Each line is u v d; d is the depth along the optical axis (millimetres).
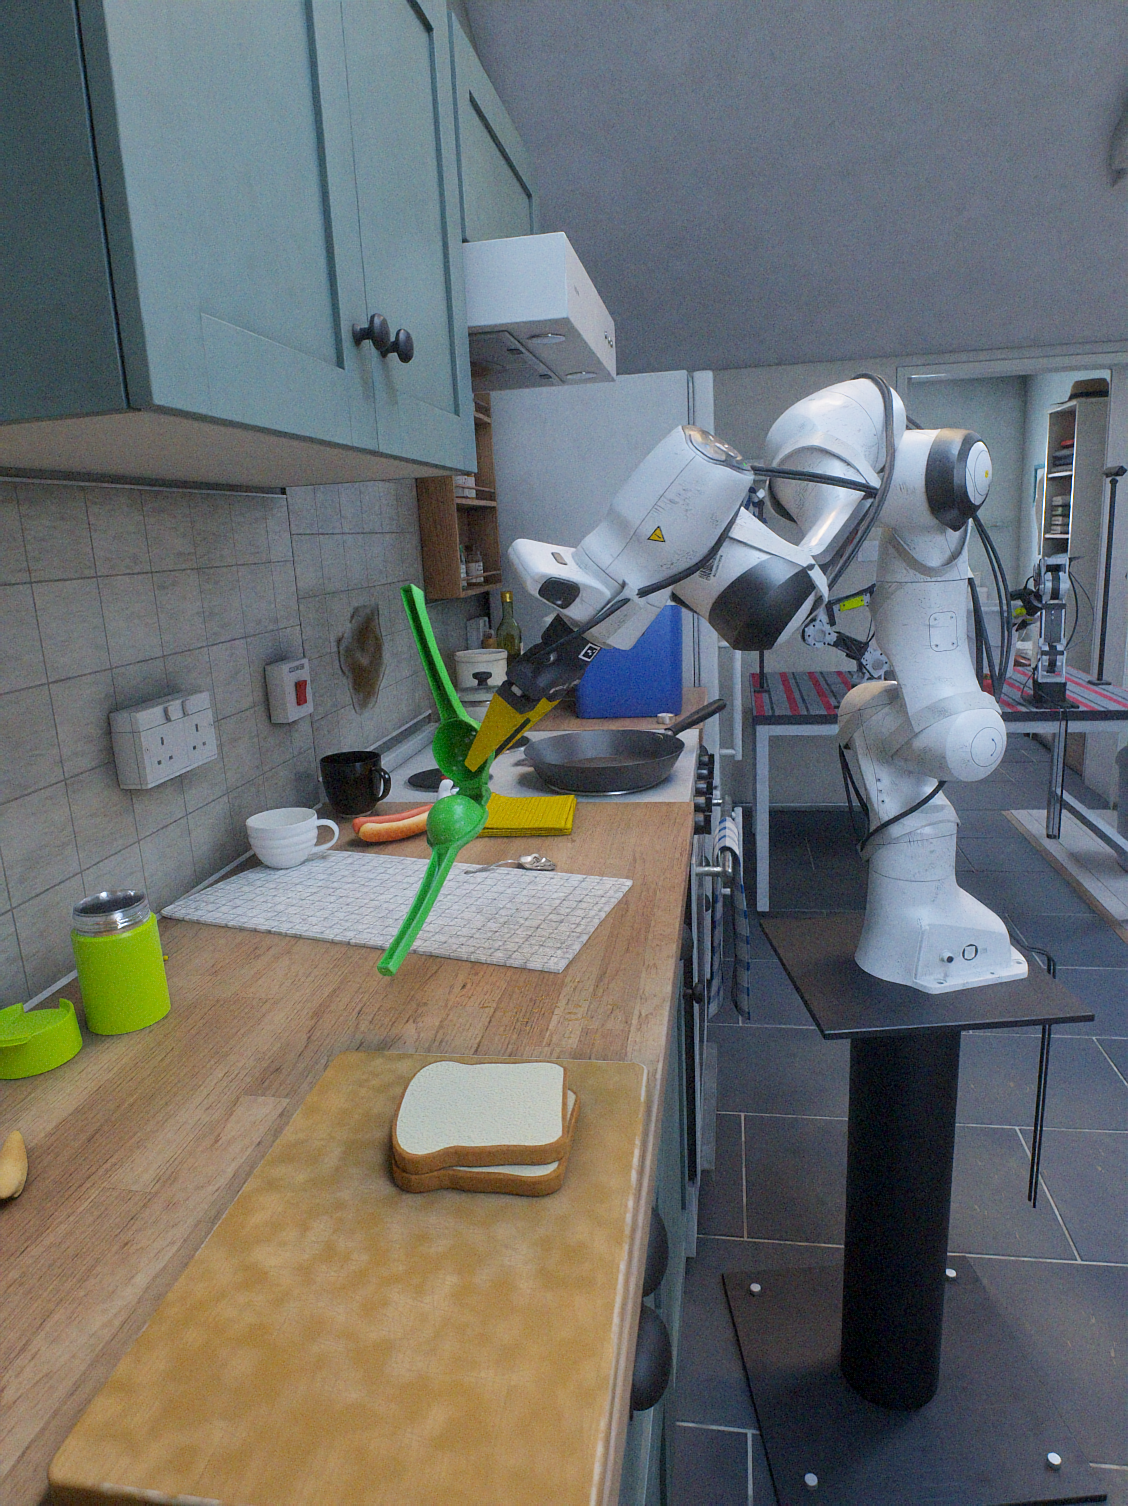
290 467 1070
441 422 1176
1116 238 3189
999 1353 1459
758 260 3368
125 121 551
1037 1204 1793
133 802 1050
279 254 764
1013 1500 1231
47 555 918
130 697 1047
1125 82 2616
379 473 1236
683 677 2504
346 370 880
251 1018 844
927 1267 1319
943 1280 1352
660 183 3045
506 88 2722
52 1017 812
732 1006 2620
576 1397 428
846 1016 1154
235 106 694
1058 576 2925
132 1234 578
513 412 2423
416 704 2015
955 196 3047
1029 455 6403
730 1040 2446
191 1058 781
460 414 1262
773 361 3932
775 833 4071
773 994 2674
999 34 2499
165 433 712
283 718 1366
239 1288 503
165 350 593
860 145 2871
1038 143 2832
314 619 1521
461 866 1200
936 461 1000
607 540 740
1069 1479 1253
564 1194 564
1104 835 3214
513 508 2480
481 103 1386
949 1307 1554
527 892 1100
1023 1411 1358
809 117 2782
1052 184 2980
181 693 1125
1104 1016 2450
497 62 2641
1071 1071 2217
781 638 800
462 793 846
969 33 2500
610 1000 843
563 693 857
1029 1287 1598
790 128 2822
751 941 3024
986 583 6781
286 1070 756
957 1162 1928
